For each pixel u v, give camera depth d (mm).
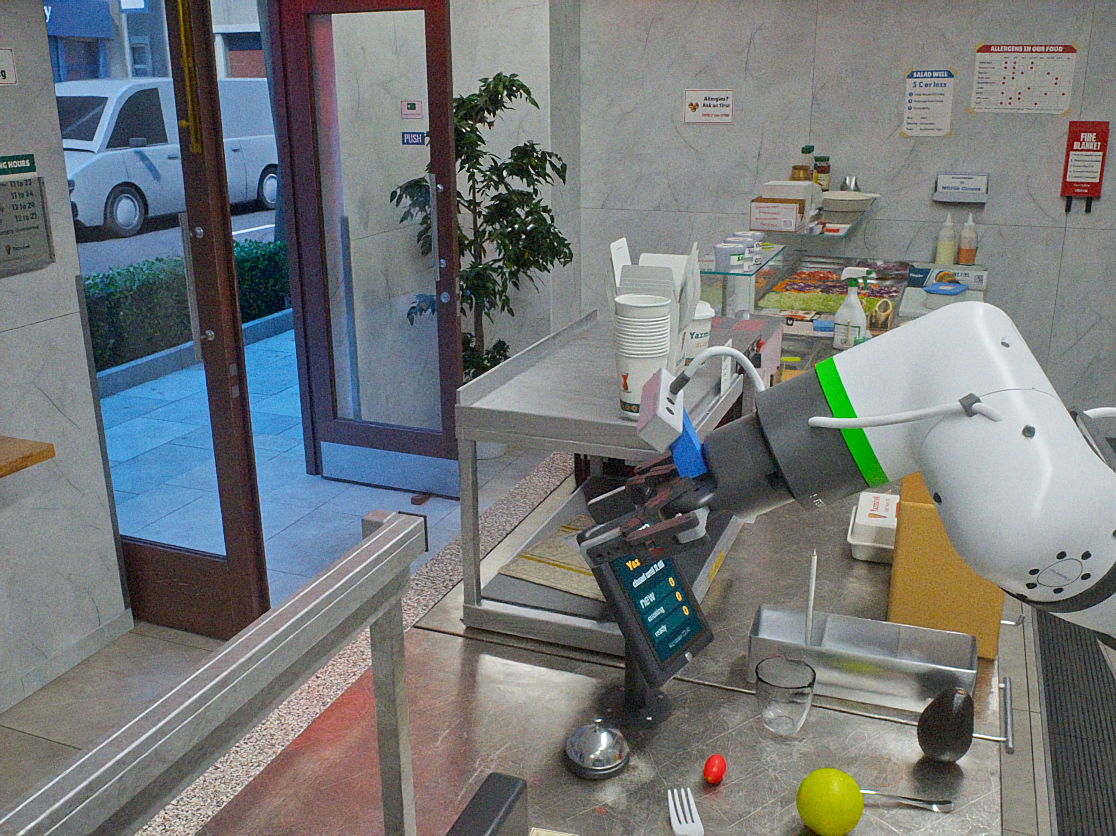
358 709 1443
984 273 4294
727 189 5270
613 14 5225
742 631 1641
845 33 4855
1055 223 4759
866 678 1433
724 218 5318
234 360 3054
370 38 4441
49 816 453
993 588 1515
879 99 4884
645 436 761
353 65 4343
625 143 5394
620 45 5257
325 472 4736
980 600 1528
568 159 5350
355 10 4024
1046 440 638
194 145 2825
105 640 3343
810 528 2018
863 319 3296
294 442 5261
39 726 2923
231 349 3036
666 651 1345
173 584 3382
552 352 1838
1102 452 668
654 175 5387
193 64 2773
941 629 1561
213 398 3084
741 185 5238
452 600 1748
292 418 5643
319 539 4134
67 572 3175
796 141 5078
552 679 1513
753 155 5174
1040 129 4670
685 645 1377
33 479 3018
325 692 1484
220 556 3282
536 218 4519
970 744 1294
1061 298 4841
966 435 665
